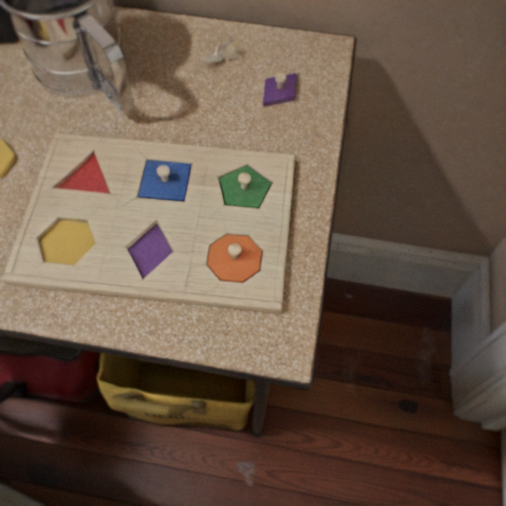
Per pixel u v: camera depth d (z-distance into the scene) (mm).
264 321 531
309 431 1182
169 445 1167
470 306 1192
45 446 1165
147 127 647
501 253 1110
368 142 934
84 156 611
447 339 1284
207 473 1141
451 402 1214
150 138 639
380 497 1121
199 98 669
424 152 931
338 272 1326
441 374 1244
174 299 532
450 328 1297
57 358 1051
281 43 716
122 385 1132
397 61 778
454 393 1208
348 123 903
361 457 1158
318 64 698
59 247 563
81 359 1066
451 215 1072
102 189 598
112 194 587
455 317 1283
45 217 572
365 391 1224
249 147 634
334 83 683
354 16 727
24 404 1206
